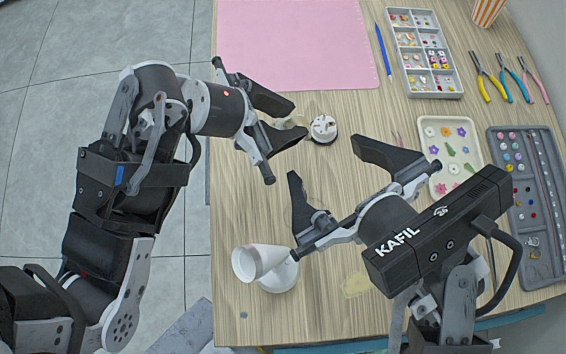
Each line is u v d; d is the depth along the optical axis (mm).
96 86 1634
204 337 828
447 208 269
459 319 284
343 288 589
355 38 764
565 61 644
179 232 1400
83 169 355
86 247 351
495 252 608
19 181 1466
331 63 739
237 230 621
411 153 419
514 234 605
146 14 1792
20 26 1817
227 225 624
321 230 378
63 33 1767
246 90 464
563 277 573
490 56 763
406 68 717
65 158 1505
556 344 684
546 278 583
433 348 270
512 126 682
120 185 336
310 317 573
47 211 1420
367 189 648
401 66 726
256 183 650
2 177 1472
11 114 1590
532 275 586
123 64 1676
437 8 810
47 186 1459
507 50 774
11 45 1763
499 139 675
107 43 1727
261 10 790
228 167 660
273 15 785
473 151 670
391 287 258
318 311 576
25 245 1366
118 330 363
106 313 349
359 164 664
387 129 689
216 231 620
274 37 762
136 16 1789
